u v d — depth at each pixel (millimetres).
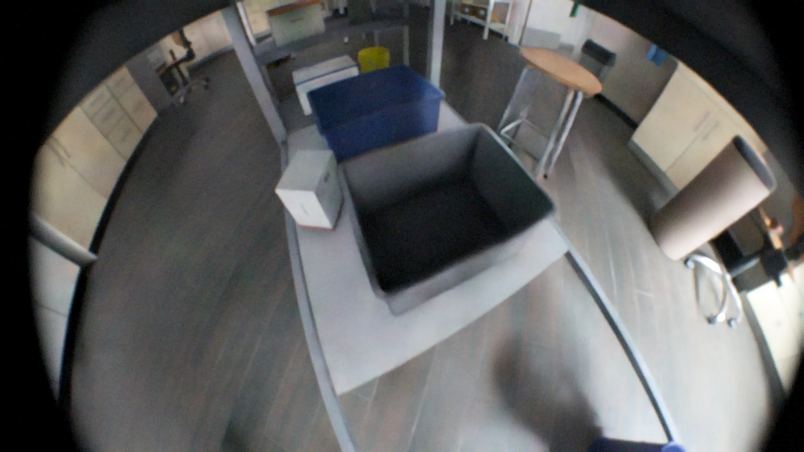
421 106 581
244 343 585
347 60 958
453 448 487
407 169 520
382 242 536
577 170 1075
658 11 160
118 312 525
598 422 490
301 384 549
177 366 497
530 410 533
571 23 2484
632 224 905
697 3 68
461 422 523
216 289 665
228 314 625
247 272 712
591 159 1147
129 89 947
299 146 726
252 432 453
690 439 373
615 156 1207
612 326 473
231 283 684
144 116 1198
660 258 806
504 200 533
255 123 1229
